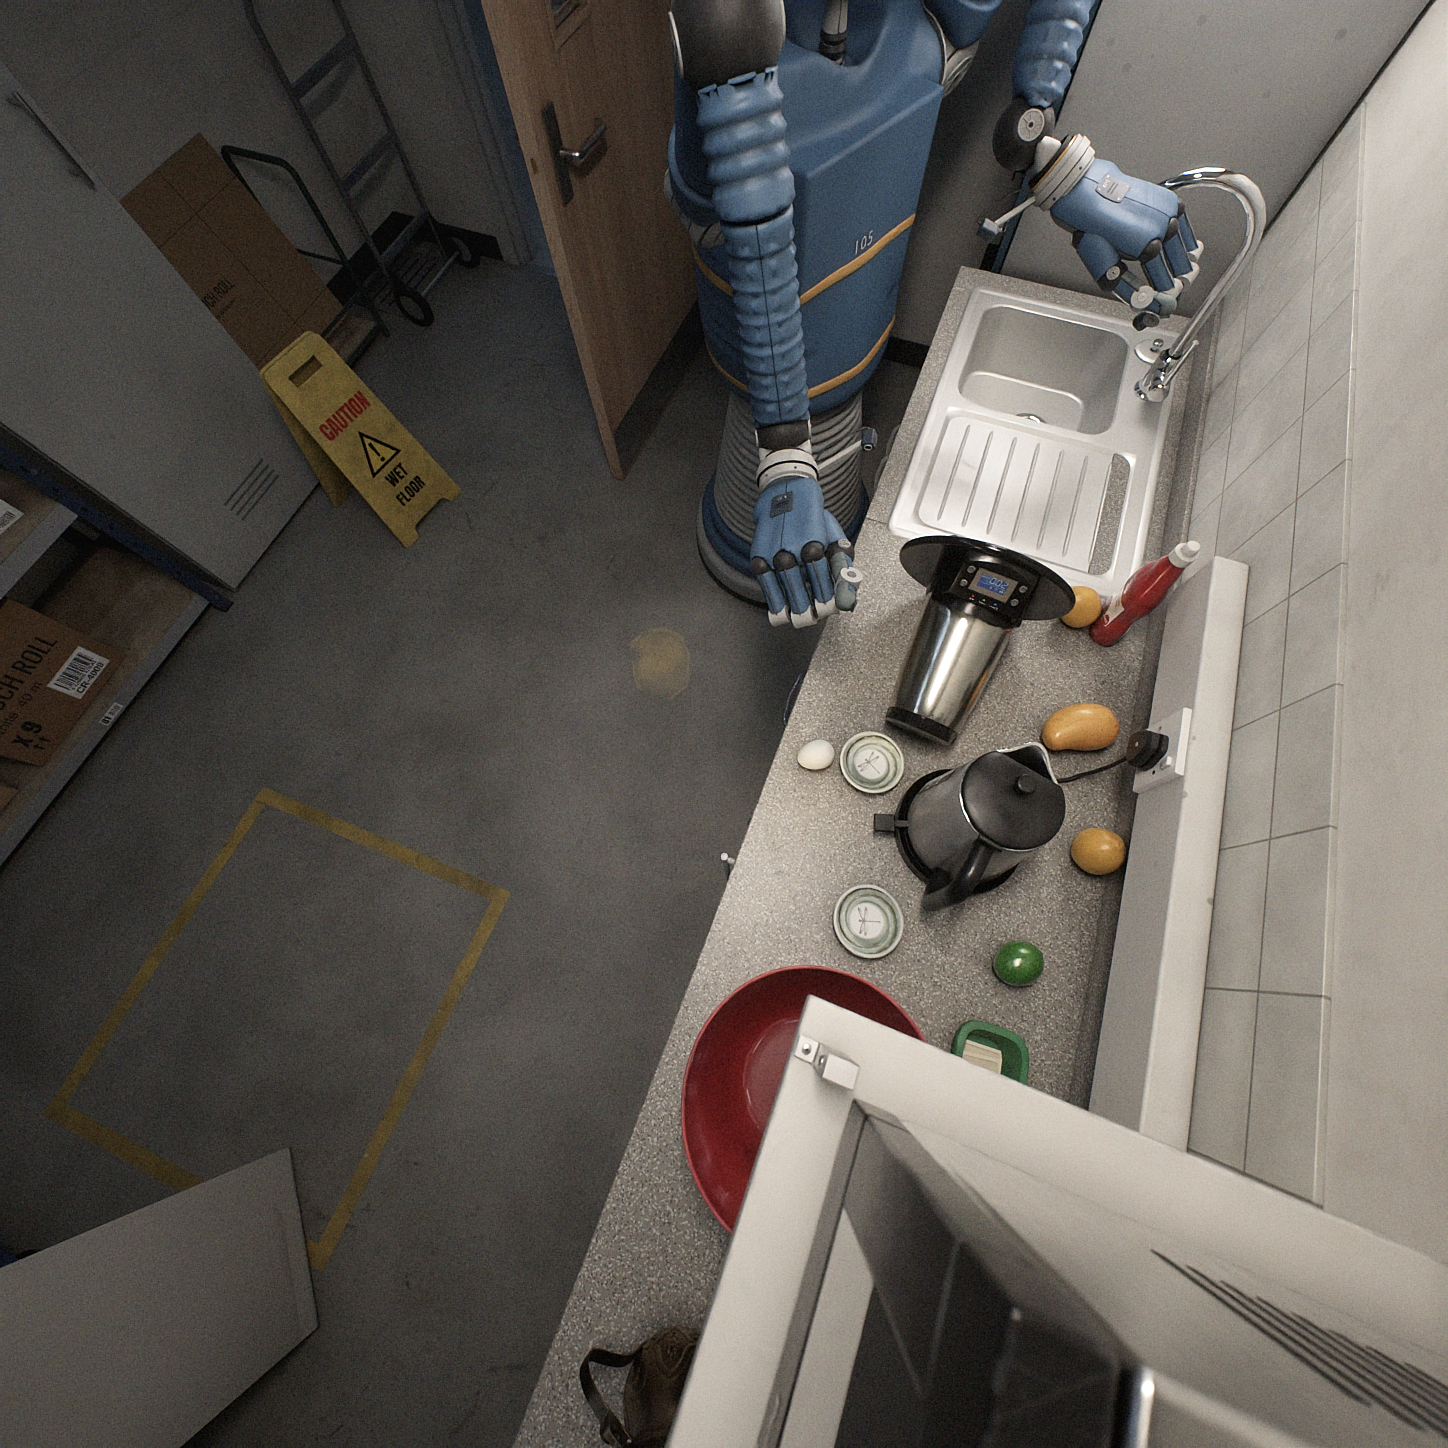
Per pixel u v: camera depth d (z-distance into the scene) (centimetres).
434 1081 161.6
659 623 209.9
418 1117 158.7
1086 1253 24.4
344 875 181.2
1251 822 66.4
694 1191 77.1
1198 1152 58.3
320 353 179.7
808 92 98.1
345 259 232.1
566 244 155.7
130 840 186.0
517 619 211.4
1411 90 86.2
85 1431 94.7
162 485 182.8
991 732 98.2
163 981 171.6
